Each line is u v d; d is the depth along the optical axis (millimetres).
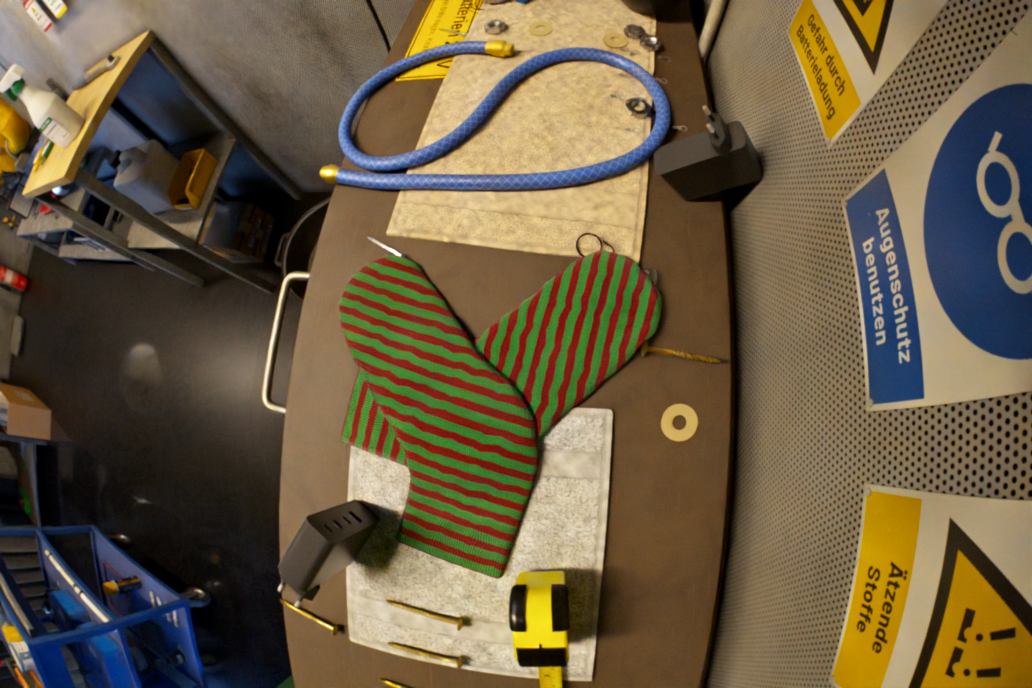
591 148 397
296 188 1274
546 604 226
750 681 206
